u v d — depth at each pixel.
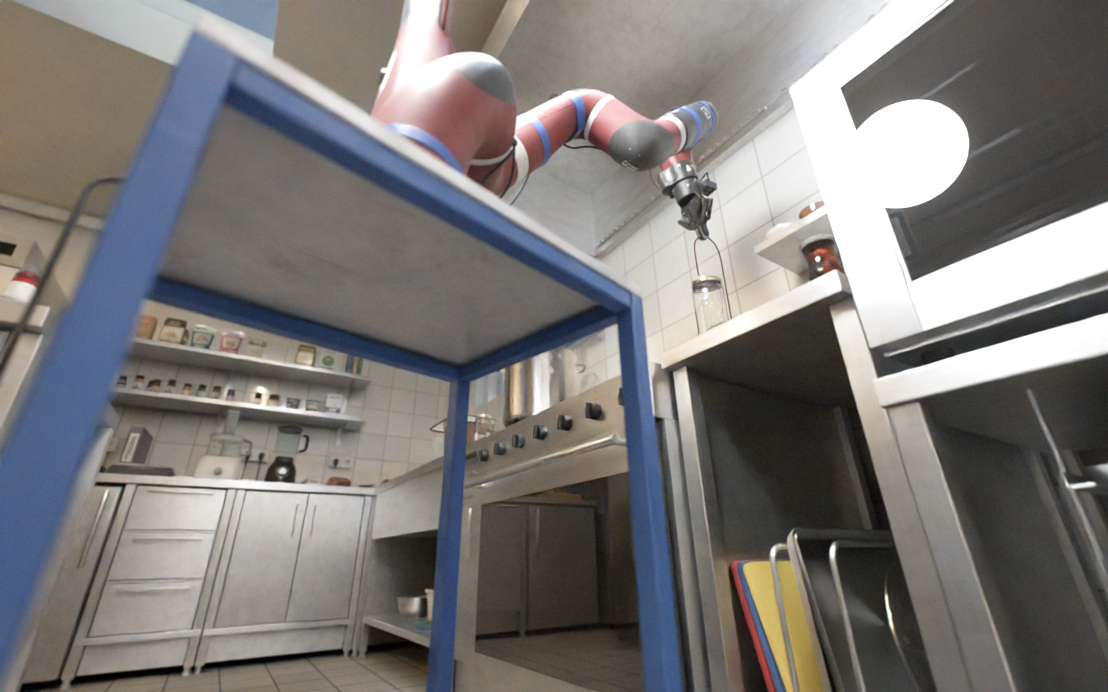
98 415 0.205
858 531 0.958
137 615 2.266
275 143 0.364
